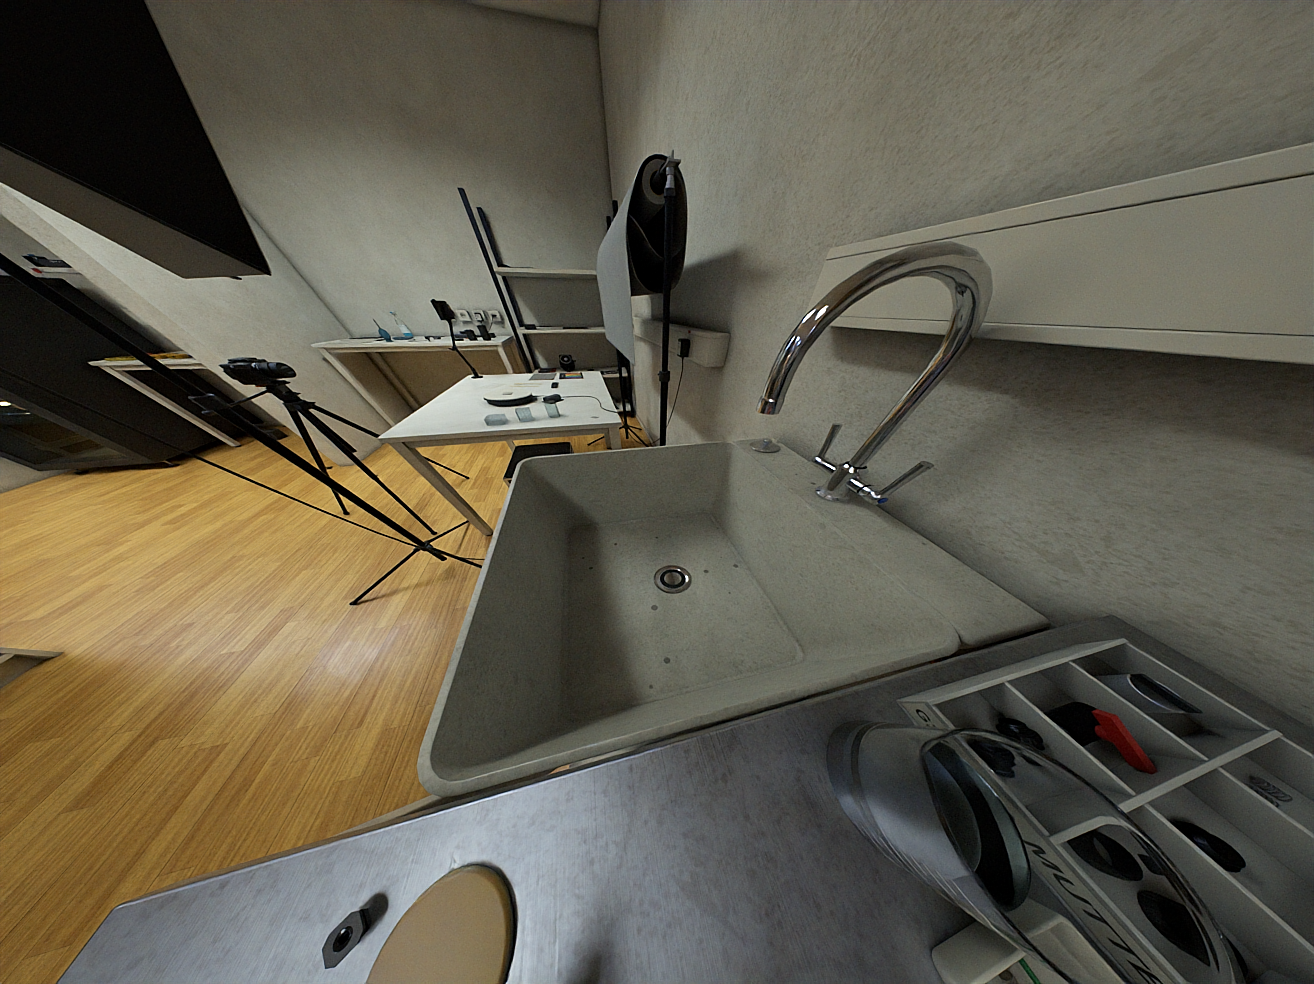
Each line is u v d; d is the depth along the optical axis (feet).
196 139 1.272
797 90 1.448
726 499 2.314
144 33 1.117
